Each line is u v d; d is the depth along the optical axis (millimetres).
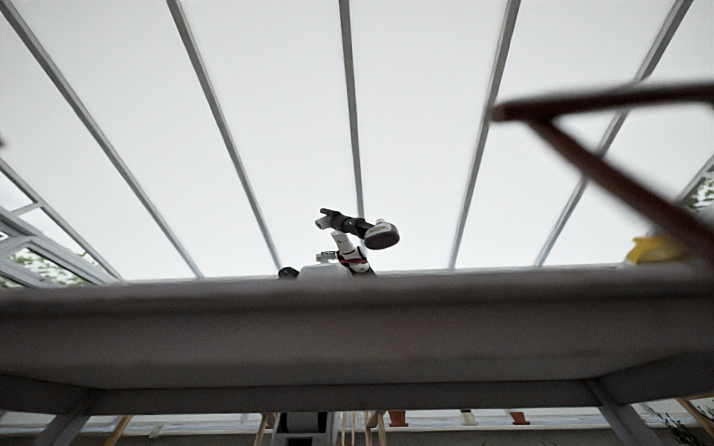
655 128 1851
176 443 1504
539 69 1616
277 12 1439
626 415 635
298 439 737
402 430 1444
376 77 1643
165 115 1789
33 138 1891
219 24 1472
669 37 1478
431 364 563
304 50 1551
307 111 1774
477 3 1416
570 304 296
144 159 1997
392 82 1661
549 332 266
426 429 1442
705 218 124
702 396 1382
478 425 1599
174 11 1401
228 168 2047
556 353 247
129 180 2064
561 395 698
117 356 268
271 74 1632
